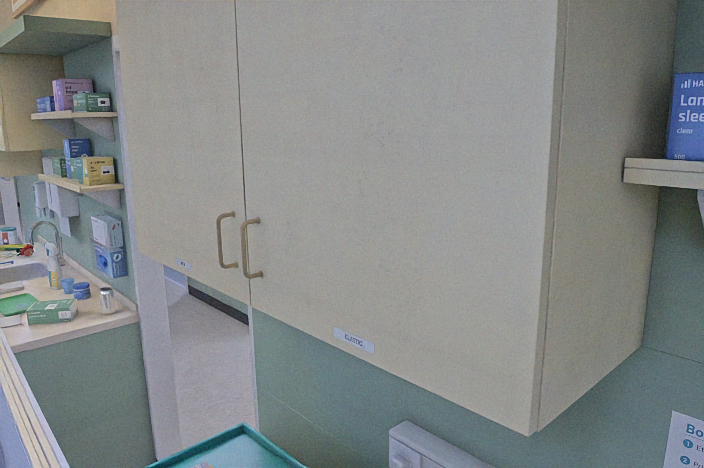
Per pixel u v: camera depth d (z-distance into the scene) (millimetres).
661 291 740
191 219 1088
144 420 2562
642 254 712
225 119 922
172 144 1102
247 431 1601
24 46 2390
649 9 605
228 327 4578
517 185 519
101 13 2256
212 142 970
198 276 1105
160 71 1093
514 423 565
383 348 705
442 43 558
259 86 828
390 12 605
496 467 1012
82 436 2363
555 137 492
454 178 575
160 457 2612
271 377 1610
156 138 1160
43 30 2018
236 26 856
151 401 2535
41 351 2192
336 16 673
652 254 742
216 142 958
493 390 579
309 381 1456
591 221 575
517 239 528
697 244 696
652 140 673
